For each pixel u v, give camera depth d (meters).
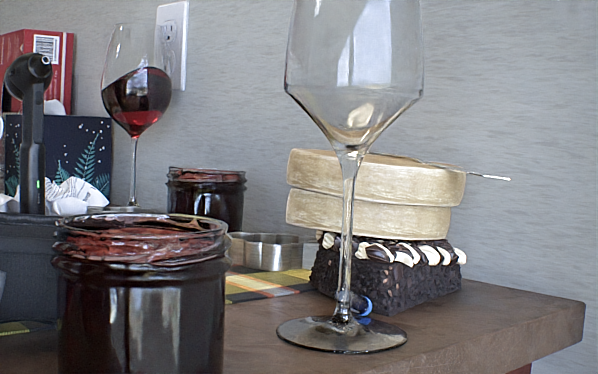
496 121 0.583
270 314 0.465
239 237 0.657
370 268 0.487
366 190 0.490
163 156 0.951
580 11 0.524
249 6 0.814
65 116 0.985
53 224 0.382
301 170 0.514
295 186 0.521
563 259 0.540
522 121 0.565
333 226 0.505
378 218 0.501
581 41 0.524
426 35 0.633
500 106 0.580
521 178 0.567
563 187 0.539
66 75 1.124
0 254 0.351
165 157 0.947
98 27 1.086
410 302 0.499
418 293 0.512
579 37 0.526
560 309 0.501
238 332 0.421
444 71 0.620
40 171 0.769
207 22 0.874
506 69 0.575
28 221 0.377
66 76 1.124
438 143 0.627
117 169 1.044
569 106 0.534
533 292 0.556
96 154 1.026
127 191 1.023
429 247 0.523
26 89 0.760
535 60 0.555
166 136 0.945
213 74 0.866
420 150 0.641
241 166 0.829
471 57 0.599
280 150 0.779
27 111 0.763
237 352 0.382
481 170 0.595
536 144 0.556
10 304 0.354
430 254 0.521
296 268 0.609
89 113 1.109
